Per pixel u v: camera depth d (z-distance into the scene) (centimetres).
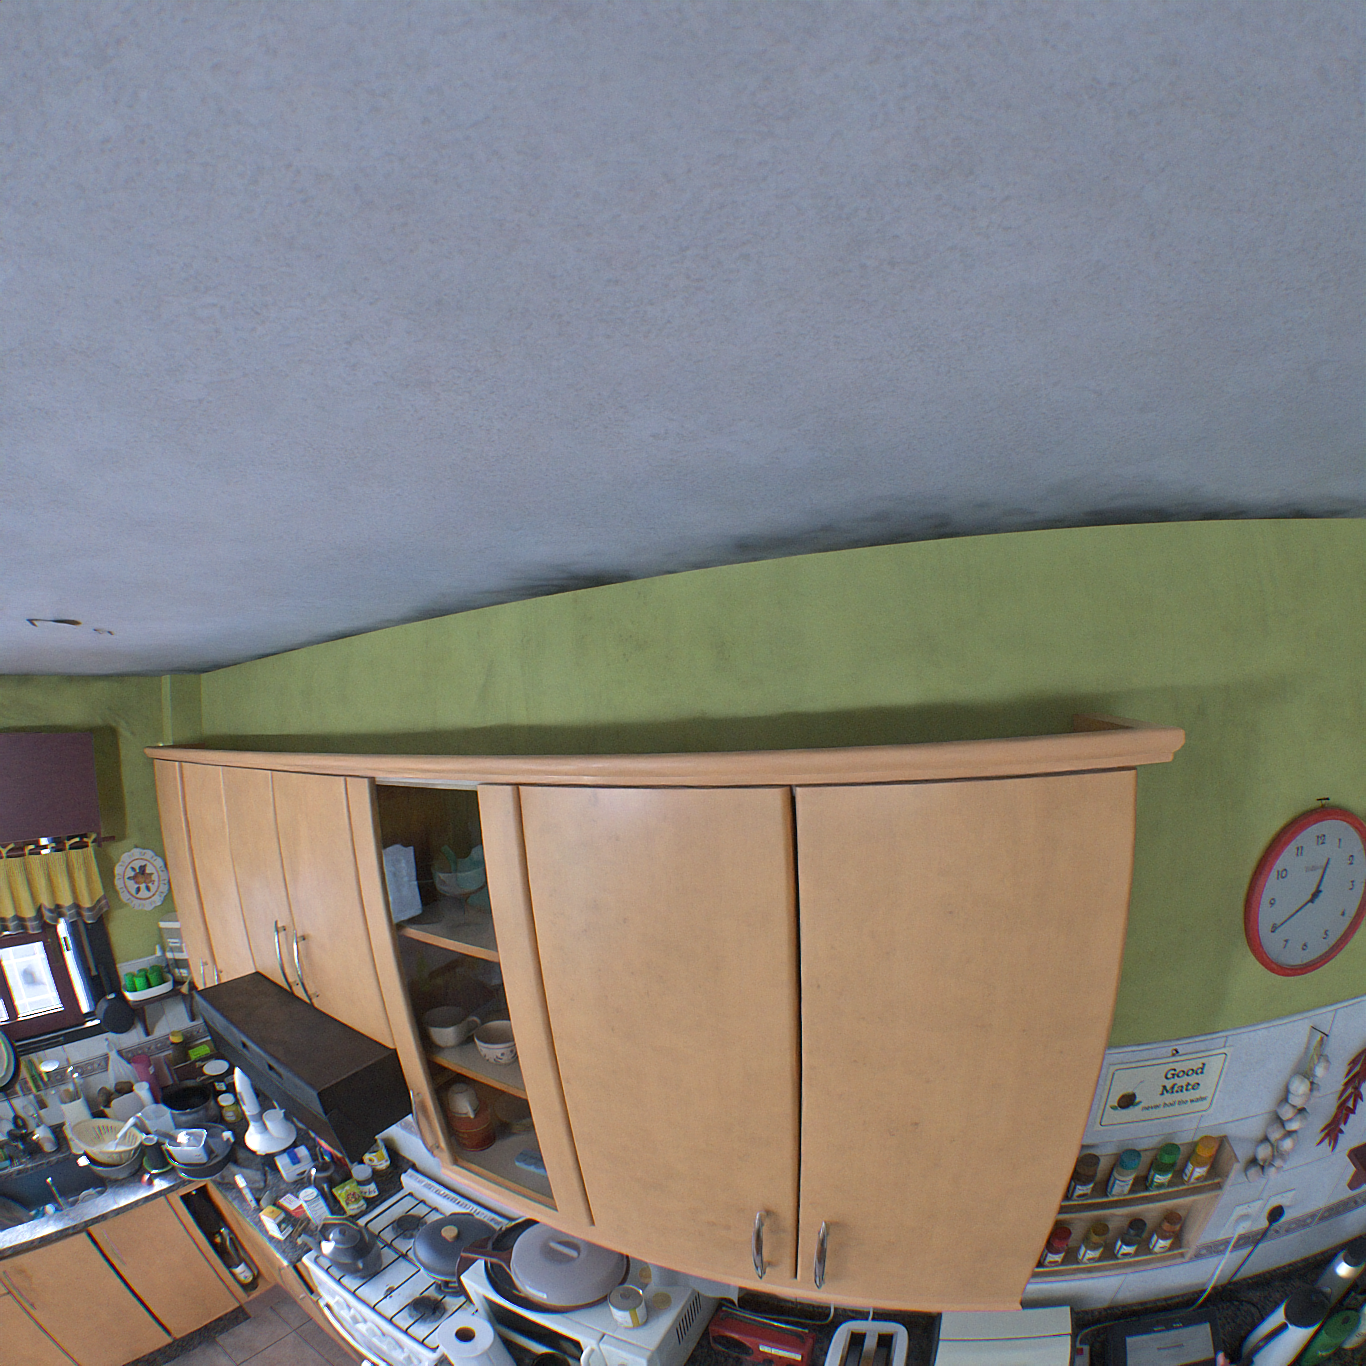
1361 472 35.8
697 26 10.4
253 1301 87.8
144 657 118.6
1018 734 75.5
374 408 33.3
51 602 53.9
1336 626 53.6
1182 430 37.8
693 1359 69.5
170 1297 58.1
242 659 149.2
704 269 24.4
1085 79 9.9
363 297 22.1
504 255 21.6
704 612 94.0
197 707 173.7
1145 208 15.6
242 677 158.1
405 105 11.8
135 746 154.1
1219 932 61.0
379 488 47.0
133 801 150.5
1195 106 8.8
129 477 31.3
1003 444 45.8
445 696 116.5
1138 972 66.2
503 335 28.2
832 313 28.3
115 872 136.6
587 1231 70.3
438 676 117.4
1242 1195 48.5
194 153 9.6
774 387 37.1
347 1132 69.2
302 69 8.5
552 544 72.9
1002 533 76.2
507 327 27.5
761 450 48.2
